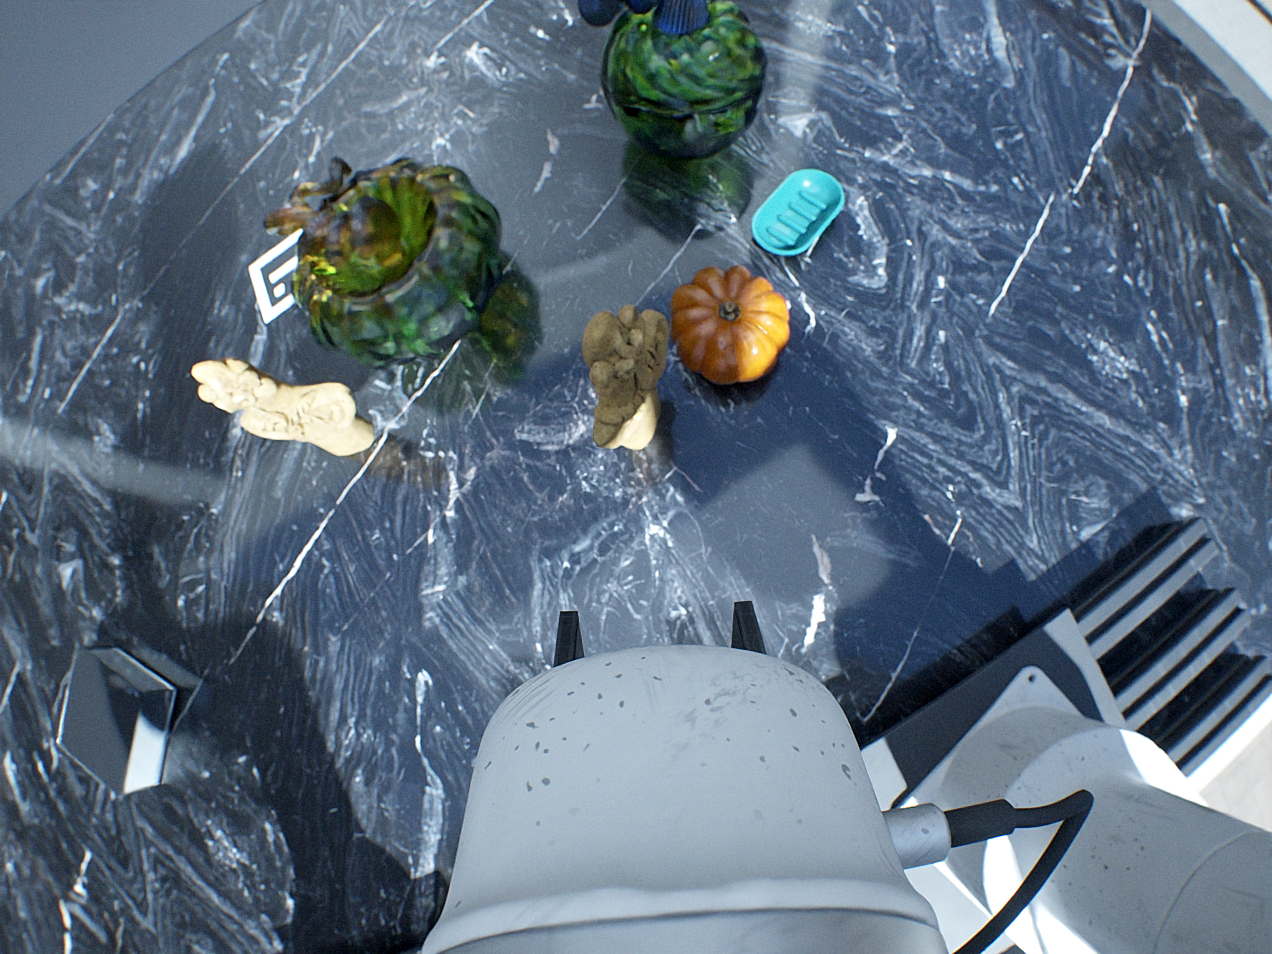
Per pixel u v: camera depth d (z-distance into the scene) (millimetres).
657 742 83
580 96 474
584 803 76
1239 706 290
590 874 65
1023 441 372
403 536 408
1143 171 403
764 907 51
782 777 79
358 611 401
